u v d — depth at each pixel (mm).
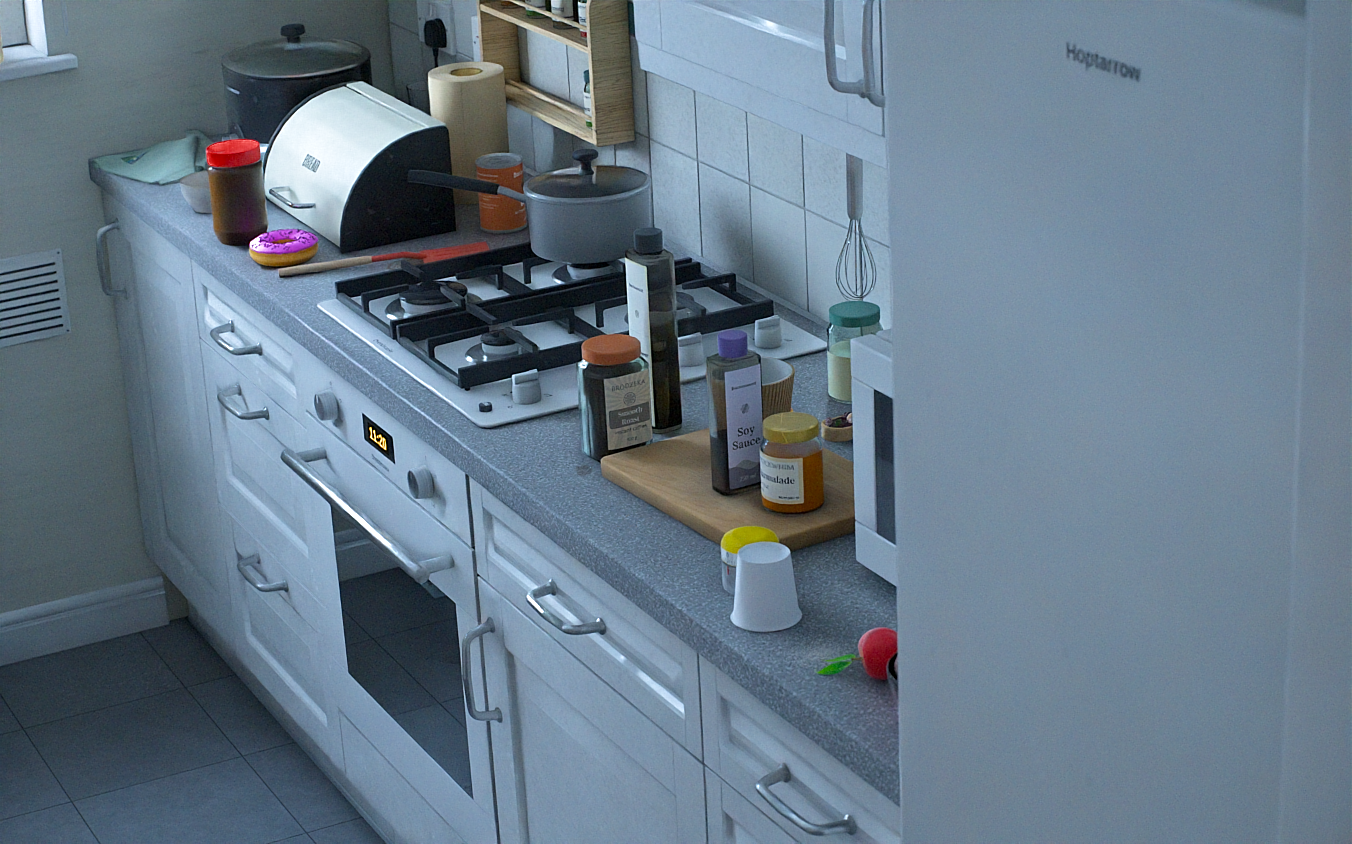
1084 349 1962
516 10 4272
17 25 4692
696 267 3832
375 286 3858
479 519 3359
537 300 3725
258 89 4434
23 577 4867
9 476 4797
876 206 3483
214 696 4729
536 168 4430
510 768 3450
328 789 4392
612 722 3114
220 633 4595
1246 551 1835
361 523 3583
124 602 4964
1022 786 2168
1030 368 2032
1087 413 1976
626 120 4056
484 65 4311
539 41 4314
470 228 4171
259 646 4409
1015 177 1995
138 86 4700
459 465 3345
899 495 2250
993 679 2175
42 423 4799
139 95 4706
